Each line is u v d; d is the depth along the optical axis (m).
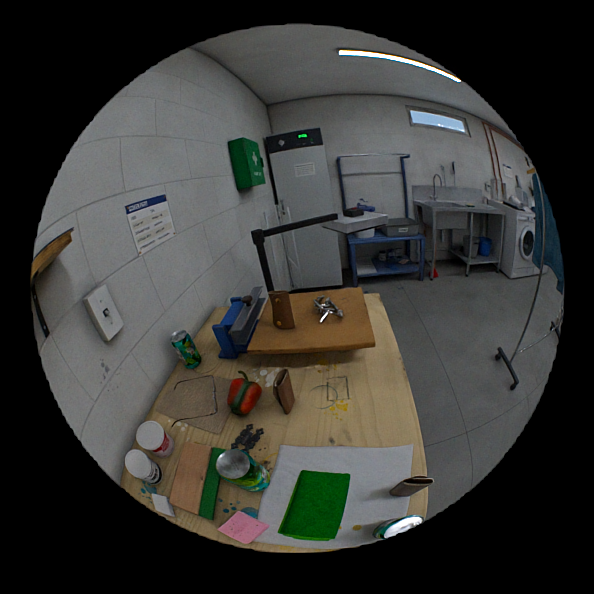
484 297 1.918
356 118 2.175
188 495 0.249
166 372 0.610
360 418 0.422
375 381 0.504
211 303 0.959
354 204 2.738
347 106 2.103
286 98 2.046
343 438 0.386
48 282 0.219
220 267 1.071
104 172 0.368
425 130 2.074
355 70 1.269
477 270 2.447
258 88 1.595
